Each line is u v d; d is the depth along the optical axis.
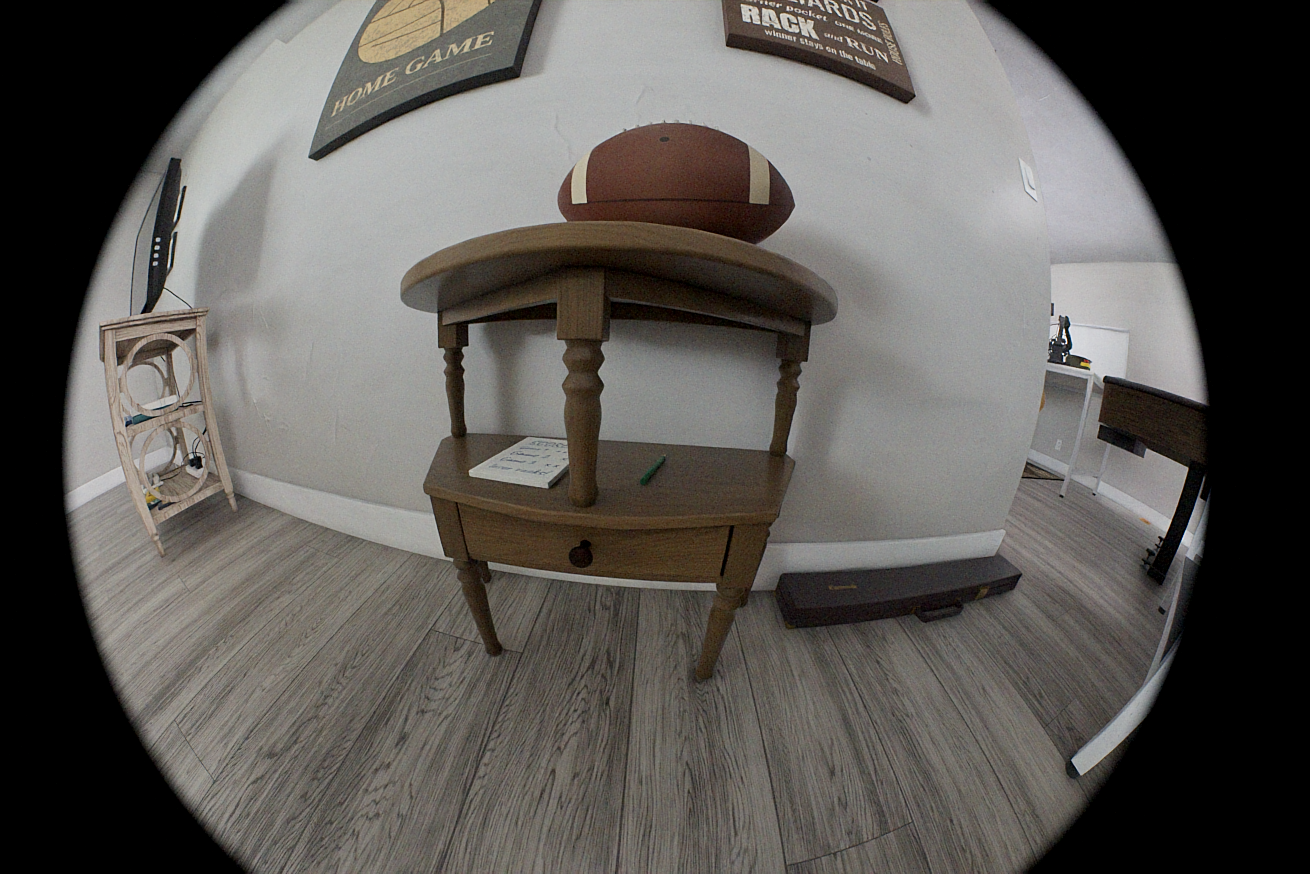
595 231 0.173
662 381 0.498
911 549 0.563
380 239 0.423
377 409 0.539
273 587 0.394
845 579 0.543
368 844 0.097
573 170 0.252
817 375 0.477
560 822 0.199
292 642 0.307
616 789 0.247
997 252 0.337
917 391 0.467
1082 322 1.032
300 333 0.486
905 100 0.247
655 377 0.497
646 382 0.500
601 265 0.218
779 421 0.448
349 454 0.579
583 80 0.318
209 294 0.423
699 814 0.214
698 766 0.277
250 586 0.363
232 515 0.554
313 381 0.525
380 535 0.631
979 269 0.363
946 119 0.241
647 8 0.233
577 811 0.215
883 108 0.275
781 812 0.201
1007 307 0.375
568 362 0.247
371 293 0.460
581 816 0.210
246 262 0.405
